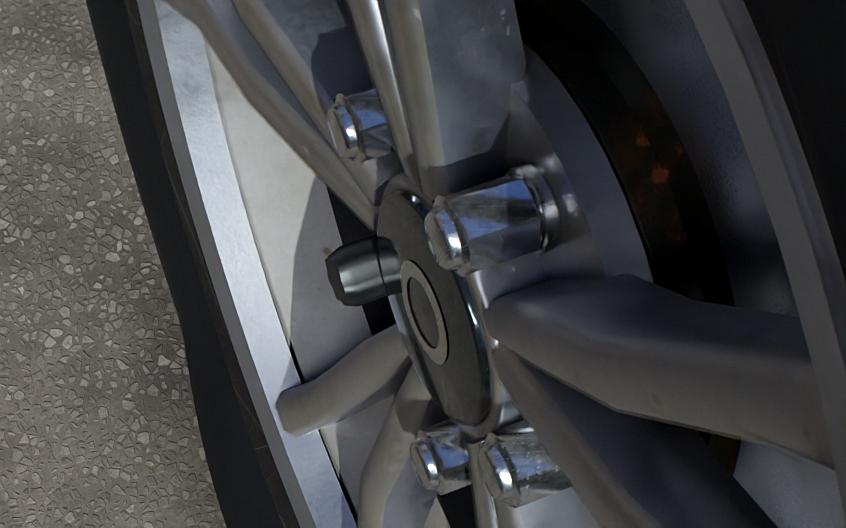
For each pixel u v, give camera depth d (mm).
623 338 293
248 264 639
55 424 768
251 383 658
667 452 326
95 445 765
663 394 276
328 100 453
